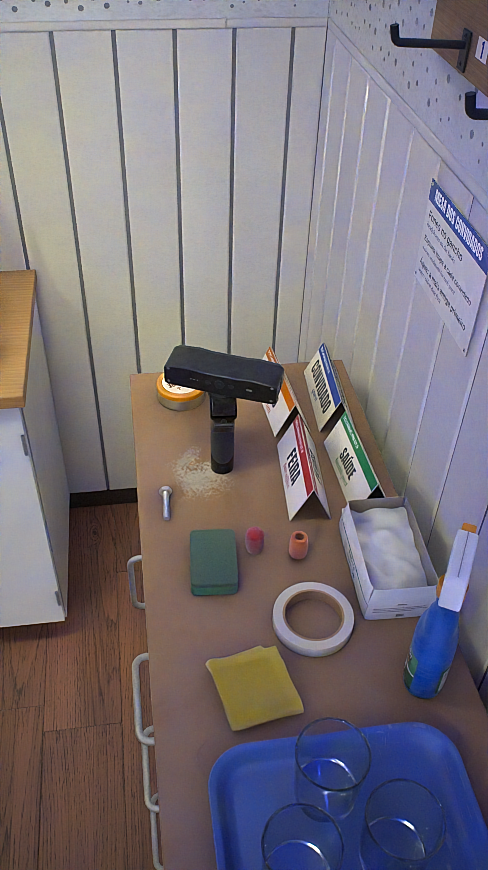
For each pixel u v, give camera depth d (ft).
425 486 3.880
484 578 3.269
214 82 5.087
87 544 7.189
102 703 6.000
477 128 3.017
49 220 5.552
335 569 3.628
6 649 6.338
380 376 4.461
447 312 3.400
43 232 5.606
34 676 6.160
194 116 5.215
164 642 3.313
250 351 6.576
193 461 4.154
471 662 3.474
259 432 4.341
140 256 5.844
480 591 3.320
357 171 4.602
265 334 6.482
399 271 4.006
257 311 6.320
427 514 3.883
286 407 4.264
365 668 3.239
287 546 3.727
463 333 3.252
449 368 3.464
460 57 2.927
